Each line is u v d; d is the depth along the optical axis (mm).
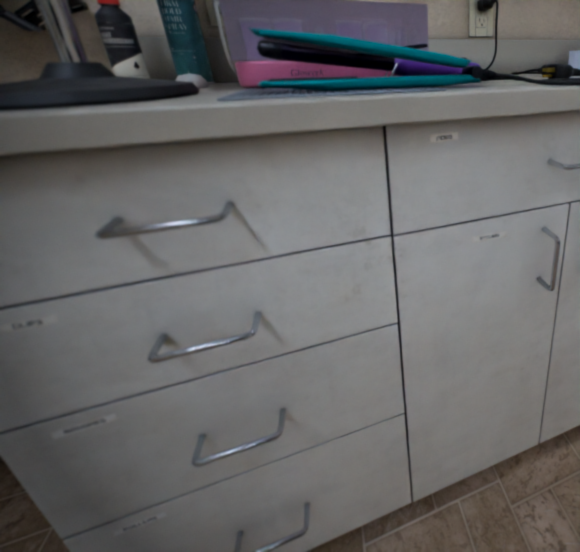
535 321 578
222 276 366
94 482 390
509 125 434
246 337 359
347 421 499
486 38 875
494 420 629
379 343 473
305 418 469
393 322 470
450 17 825
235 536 493
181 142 314
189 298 361
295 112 317
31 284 307
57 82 316
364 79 386
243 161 337
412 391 527
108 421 372
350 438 512
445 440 596
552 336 614
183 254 345
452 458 620
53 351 331
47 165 285
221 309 377
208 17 661
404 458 572
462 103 374
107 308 336
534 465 761
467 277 491
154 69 643
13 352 320
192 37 590
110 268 326
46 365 333
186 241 342
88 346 341
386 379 499
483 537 648
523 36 910
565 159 485
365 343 464
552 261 545
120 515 415
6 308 308
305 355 436
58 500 381
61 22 334
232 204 343
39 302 315
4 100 272
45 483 370
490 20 858
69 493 383
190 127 291
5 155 275
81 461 376
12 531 667
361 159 379
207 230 346
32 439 351
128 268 331
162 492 426
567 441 808
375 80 390
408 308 471
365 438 523
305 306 413
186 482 434
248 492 475
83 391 353
